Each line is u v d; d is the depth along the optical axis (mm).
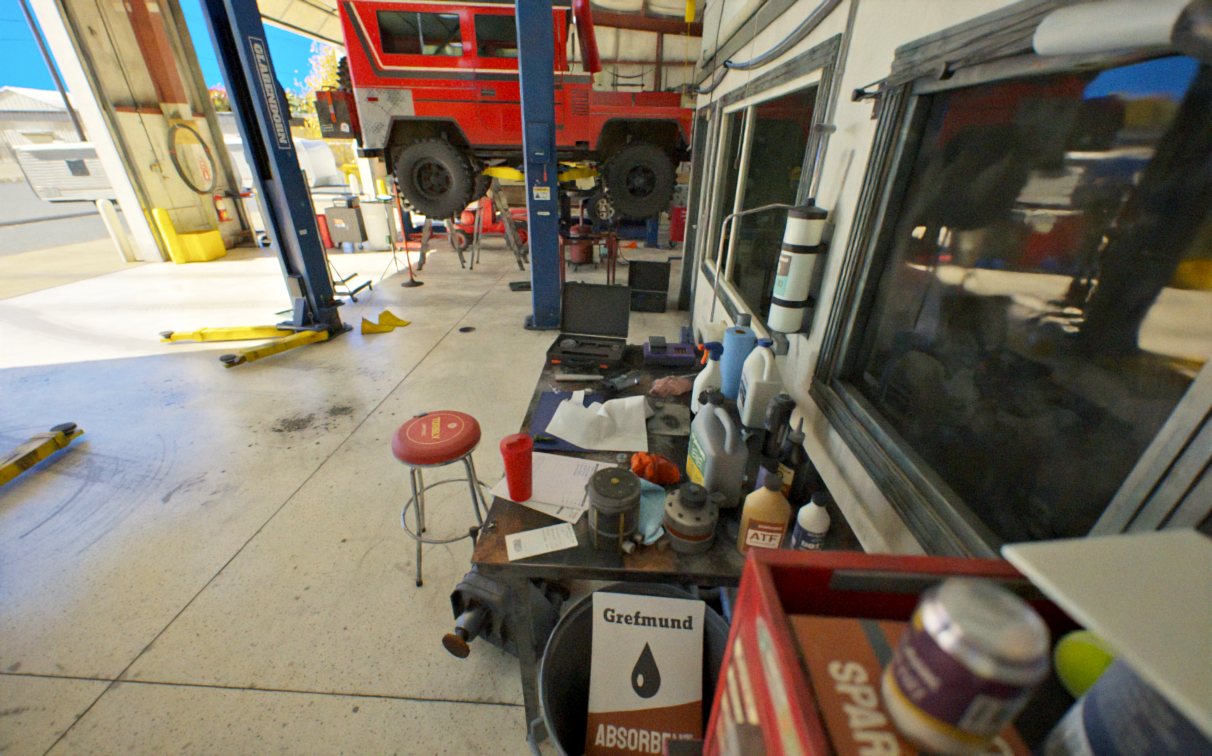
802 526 1080
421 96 4595
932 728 305
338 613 1910
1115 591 310
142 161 6927
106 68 6547
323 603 1950
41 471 2692
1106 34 606
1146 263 1549
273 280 6454
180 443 2961
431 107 4645
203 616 1889
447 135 5059
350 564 2133
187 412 3298
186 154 7557
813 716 330
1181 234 1516
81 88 6214
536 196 4332
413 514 2426
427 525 2358
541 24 3740
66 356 4110
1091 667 389
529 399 3543
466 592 1673
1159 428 1506
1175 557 337
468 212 8249
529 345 4498
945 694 291
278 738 1507
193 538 2257
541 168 4227
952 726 295
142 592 1984
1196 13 499
